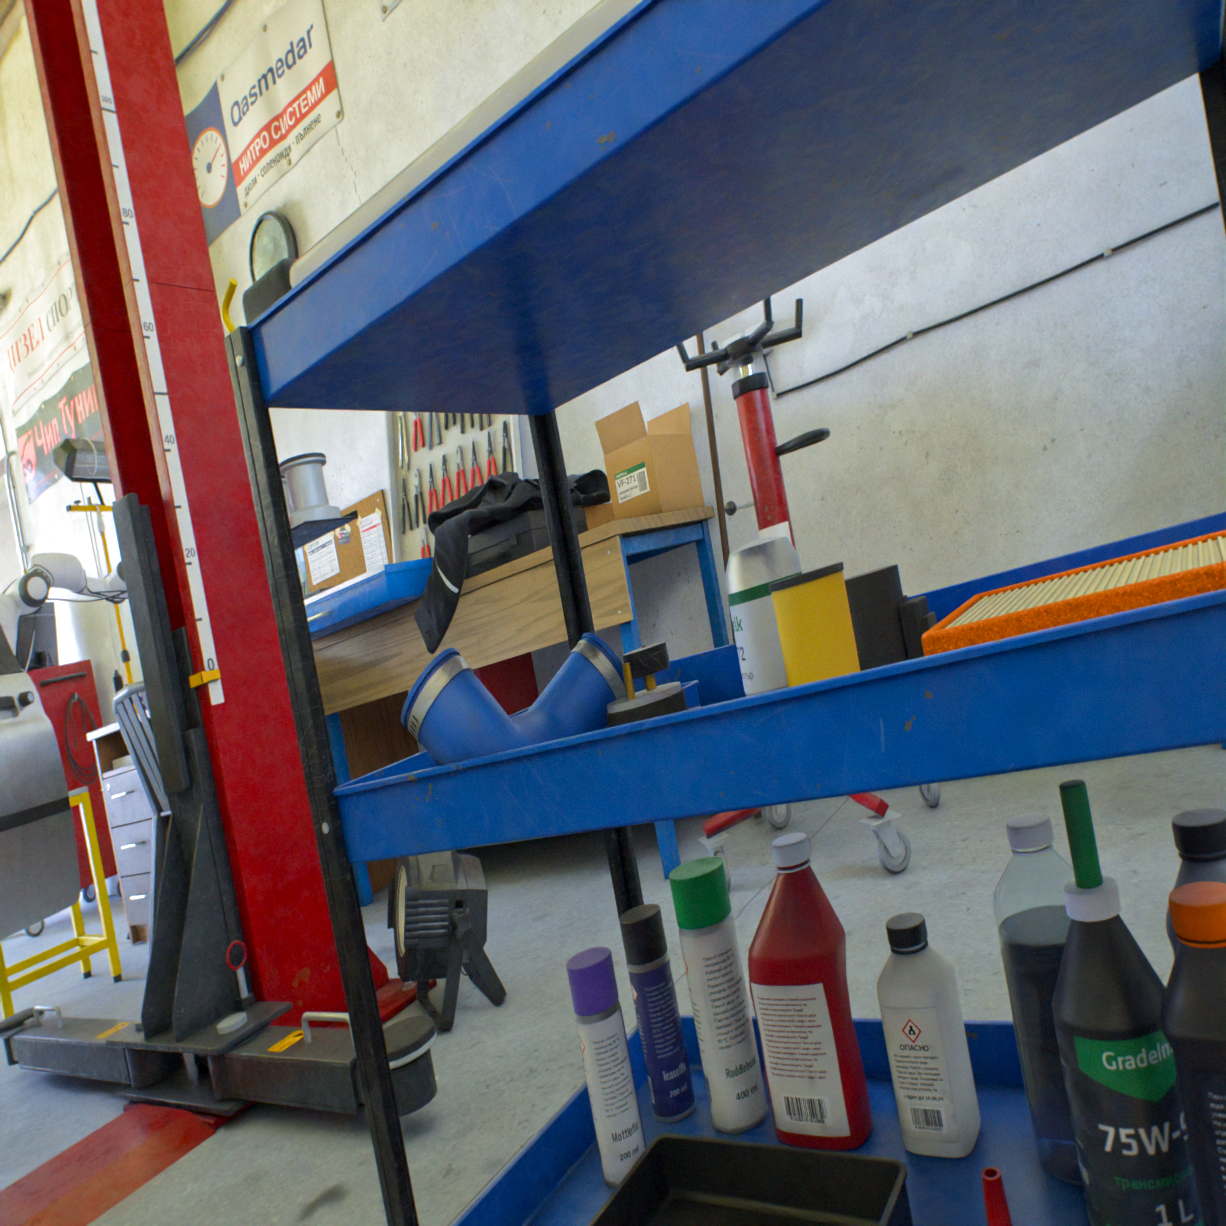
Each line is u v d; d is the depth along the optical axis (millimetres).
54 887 2935
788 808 2563
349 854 796
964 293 2388
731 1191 854
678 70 526
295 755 2106
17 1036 2393
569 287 752
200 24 4173
